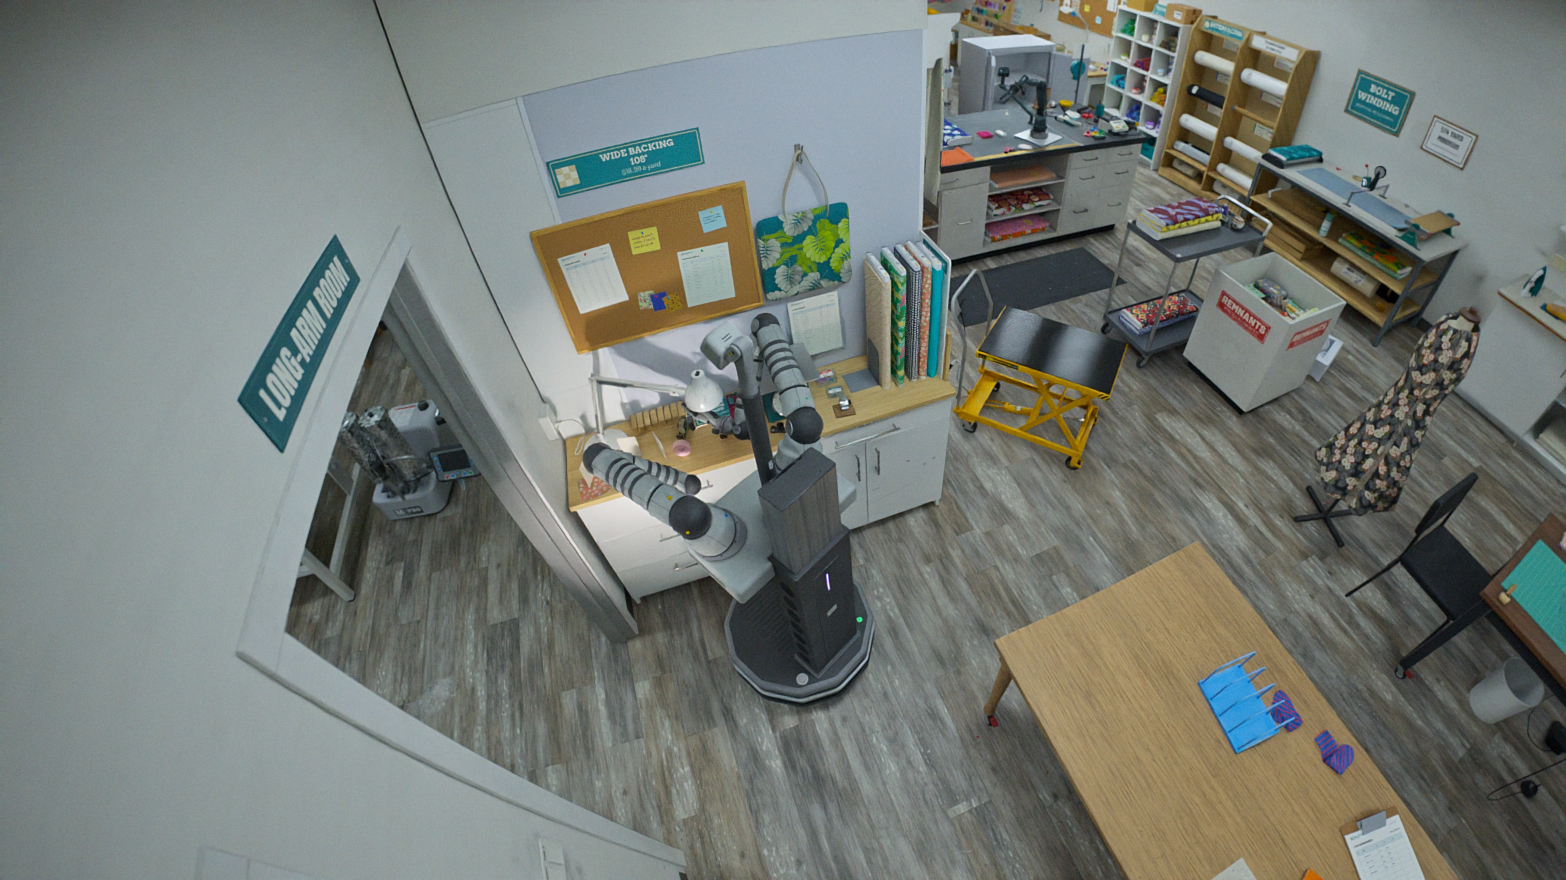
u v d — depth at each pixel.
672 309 2.253
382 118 1.274
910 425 2.635
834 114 2.010
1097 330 4.215
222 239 0.648
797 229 2.194
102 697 0.323
